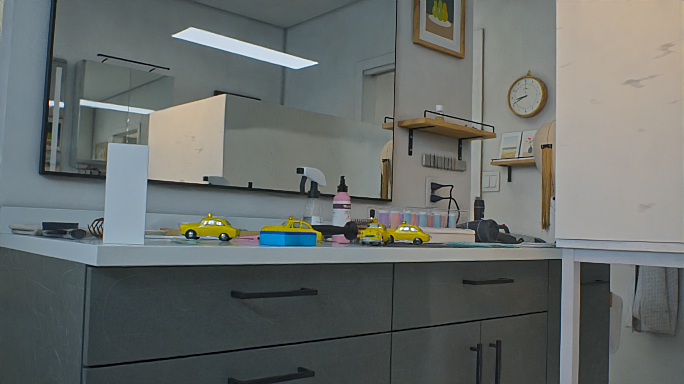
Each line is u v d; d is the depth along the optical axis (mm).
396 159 2219
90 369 873
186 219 1643
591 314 1884
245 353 1048
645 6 1277
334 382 1180
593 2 1370
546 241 3212
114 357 897
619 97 1310
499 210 3447
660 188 1232
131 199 951
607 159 1323
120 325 904
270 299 1086
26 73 1397
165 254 929
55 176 1436
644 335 2796
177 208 1644
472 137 2412
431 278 1378
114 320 899
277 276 1097
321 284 1165
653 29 1261
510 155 3371
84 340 882
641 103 1273
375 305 1259
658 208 1233
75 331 908
